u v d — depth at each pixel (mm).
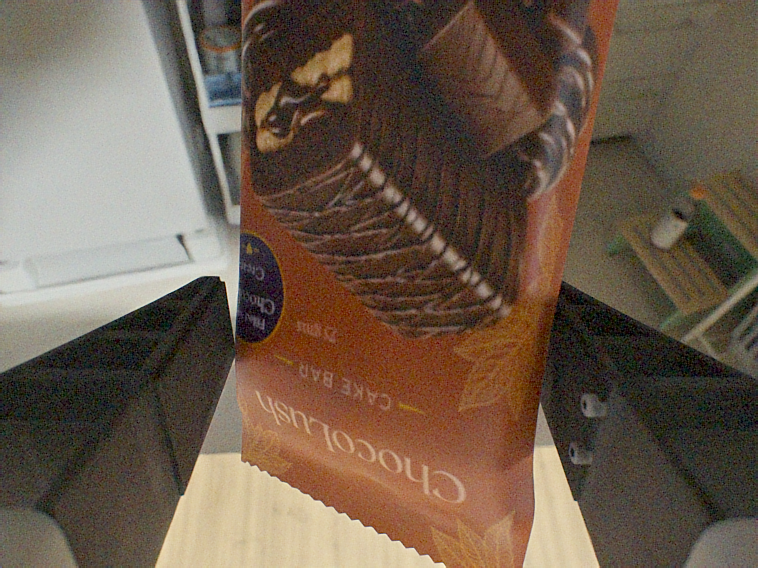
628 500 72
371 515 124
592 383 82
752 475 68
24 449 68
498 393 89
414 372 95
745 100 1576
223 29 1380
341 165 94
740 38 1555
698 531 56
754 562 51
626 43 1604
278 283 107
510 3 74
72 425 68
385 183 90
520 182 80
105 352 90
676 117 1832
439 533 114
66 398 79
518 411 92
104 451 65
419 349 93
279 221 104
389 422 100
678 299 1475
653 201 1879
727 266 1733
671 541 61
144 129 1150
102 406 80
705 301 1477
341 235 97
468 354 89
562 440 95
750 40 1527
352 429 106
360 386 102
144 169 1236
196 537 492
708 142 1727
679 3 1536
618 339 89
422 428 97
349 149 92
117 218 1335
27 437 67
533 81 75
